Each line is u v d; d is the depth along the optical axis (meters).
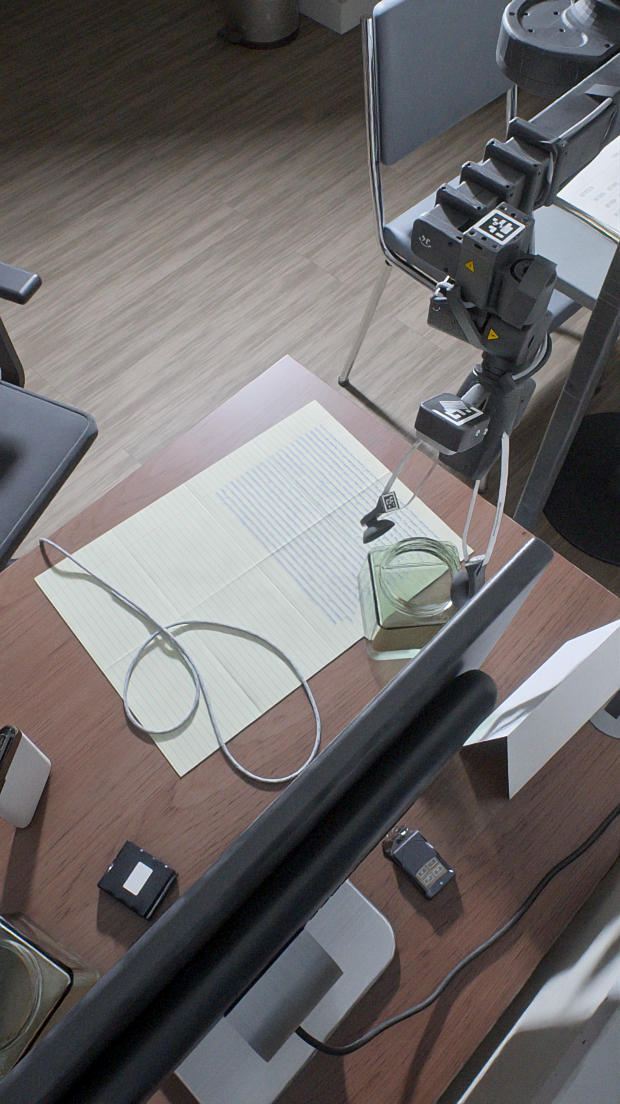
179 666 0.910
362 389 2.065
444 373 2.092
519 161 0.699
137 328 2.164
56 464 1.396
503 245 0.644
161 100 2.650
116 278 2.254
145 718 0.881
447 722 0.499
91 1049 0.366
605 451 1.952
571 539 1.844
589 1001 0.586
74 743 0.868
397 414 2.027
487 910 0.790
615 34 0.795
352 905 0.782
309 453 1.052
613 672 0.857
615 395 2.059
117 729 0.876
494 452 0.777
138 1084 0.411
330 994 0.745
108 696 0.894
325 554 0.980
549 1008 0.678
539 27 0.812
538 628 0.935
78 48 2.792
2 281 1.302
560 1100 0.462
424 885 0.792
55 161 2.498
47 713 0.884
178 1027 0.421
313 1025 0.733
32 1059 0.354
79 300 2.213
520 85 0.826
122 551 0.981
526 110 2.632
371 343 2.141
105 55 2.772
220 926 0.444
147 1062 0.414
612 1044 0.476
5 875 0.804
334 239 2.334
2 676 0.905
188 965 0.443
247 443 1.060
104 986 0.368
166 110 2.625
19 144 2.538
